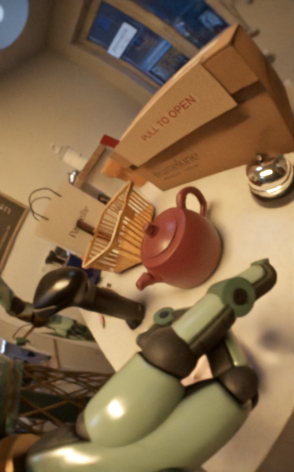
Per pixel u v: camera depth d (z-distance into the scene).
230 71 0.101
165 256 0.170
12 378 0.261
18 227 1.070
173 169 0.298
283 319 0.106
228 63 0.094
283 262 0.126
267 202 0.153
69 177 0.718
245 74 0.097
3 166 1.002
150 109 0.182
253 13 0.432
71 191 0.494
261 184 0.143
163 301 0.232
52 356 0.989
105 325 0.331
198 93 0.138
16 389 0.250
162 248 0.174
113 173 0.469
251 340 0.119
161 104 0.170
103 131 1.440
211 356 0.053
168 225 0.180
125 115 1.560
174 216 0.184
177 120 0.185
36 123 1.113
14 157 1.045
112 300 0.219
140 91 1.507
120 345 0.260
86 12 0.700
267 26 0.472
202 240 0.167
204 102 0.146
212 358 0.051
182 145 0.233
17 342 0.306
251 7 0.401
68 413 0.358
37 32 0.731
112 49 1.080
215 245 0.177
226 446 0.073
